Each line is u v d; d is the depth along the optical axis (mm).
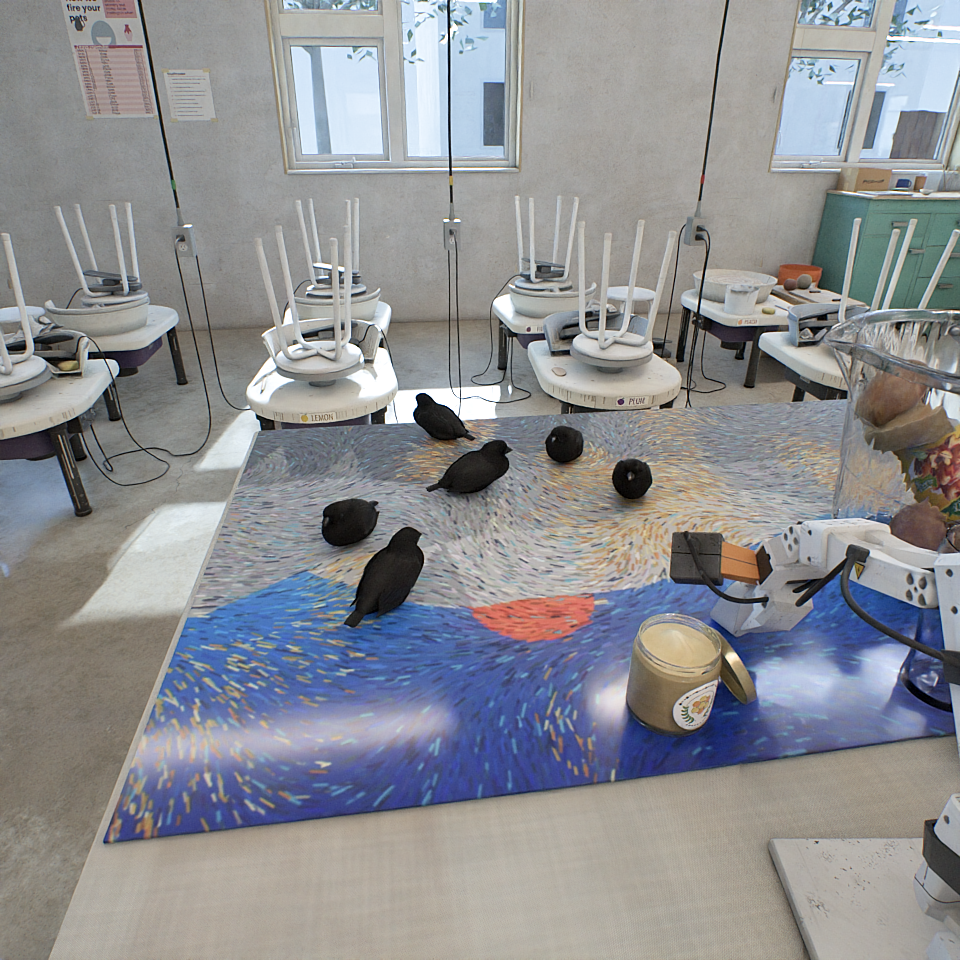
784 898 429
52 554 2177
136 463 2783
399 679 600
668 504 884
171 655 631
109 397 3138
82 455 2804
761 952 400
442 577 739
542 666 615
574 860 453
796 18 4273
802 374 2709
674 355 4146
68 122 3979
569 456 961
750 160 4668
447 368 3906
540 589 719
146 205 4258
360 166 4441
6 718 1560
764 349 3017
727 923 415
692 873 444
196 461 2800
